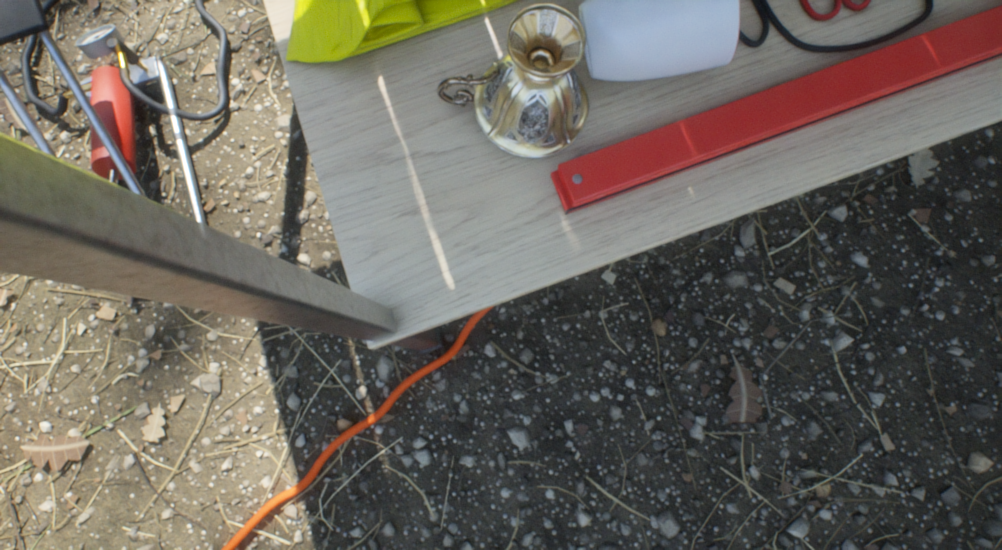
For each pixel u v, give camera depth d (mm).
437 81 437
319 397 597
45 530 580
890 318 585
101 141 578
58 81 693
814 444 564
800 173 407
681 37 362
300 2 444
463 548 555
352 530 564
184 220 160
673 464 568
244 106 673
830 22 431
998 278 587
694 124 396
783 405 574
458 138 426
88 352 619
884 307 587
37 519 584
